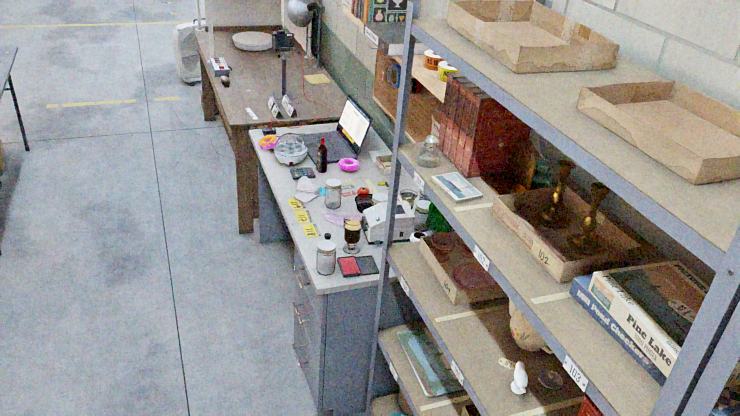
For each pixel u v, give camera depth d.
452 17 1.706
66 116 5.012
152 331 3.055
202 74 4.913
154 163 4.469
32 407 2.630
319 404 2.615
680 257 1.558
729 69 1.366
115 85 5.624
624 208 1.724
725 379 0.882
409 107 2.978
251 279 3.448
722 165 1.018
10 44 6.319
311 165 3.061
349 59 3.819
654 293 1.265
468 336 1.827
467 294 1.931
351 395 2.653
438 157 1.919
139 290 3.303
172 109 5.276
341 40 3.930
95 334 3.011
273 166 3.024
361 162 3.126
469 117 1.757
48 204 3.927
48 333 2.994
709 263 0.887
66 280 3.328
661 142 1.074
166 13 7.647
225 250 3.656
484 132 1.751
